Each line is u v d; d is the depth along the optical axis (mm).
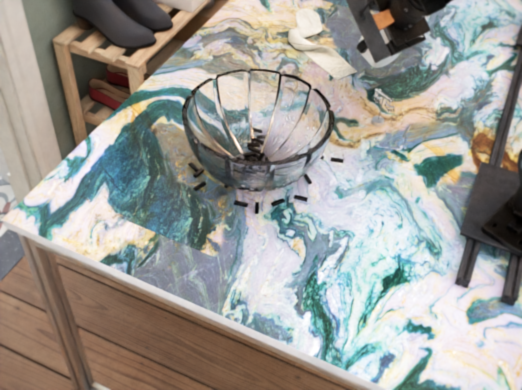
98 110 2050
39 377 1638
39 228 961
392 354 833
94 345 1713
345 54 1354
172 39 2381
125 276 913
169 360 1691
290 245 961
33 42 1639
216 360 1697
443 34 1434
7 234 1979
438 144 1151
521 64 1328
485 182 1045
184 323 1776
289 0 1514
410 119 1201
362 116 1200
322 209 1018
